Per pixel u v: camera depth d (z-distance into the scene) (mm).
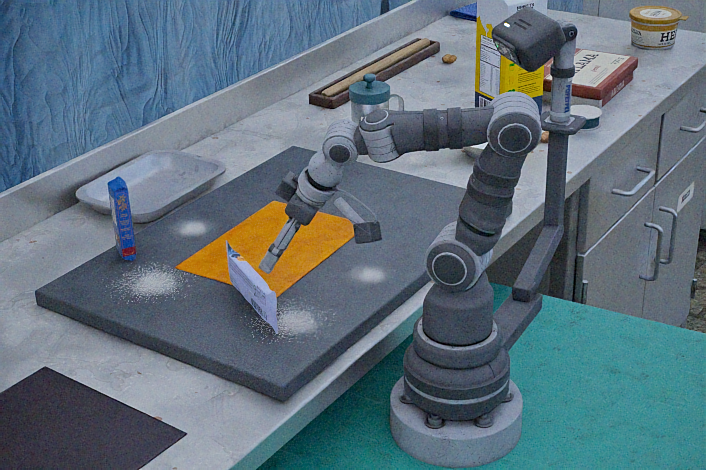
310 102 2184
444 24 2621
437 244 1342
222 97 2061
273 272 1554
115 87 2238
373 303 1477
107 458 1244
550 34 1487
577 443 1448
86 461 1240
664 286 2531
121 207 1556
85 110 2177
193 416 1310
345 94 2180
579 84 2121
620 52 2414
